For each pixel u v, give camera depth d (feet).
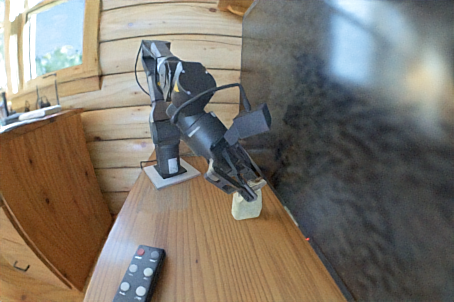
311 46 0.525
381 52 0.260
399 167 0.261
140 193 1.235
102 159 2.669
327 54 0.455
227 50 2.344
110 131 2.514
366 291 0.285
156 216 1.016
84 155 2.257
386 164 0.298
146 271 0.586
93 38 1.765
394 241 0.248
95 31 1.725
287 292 0.569
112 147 2.643
